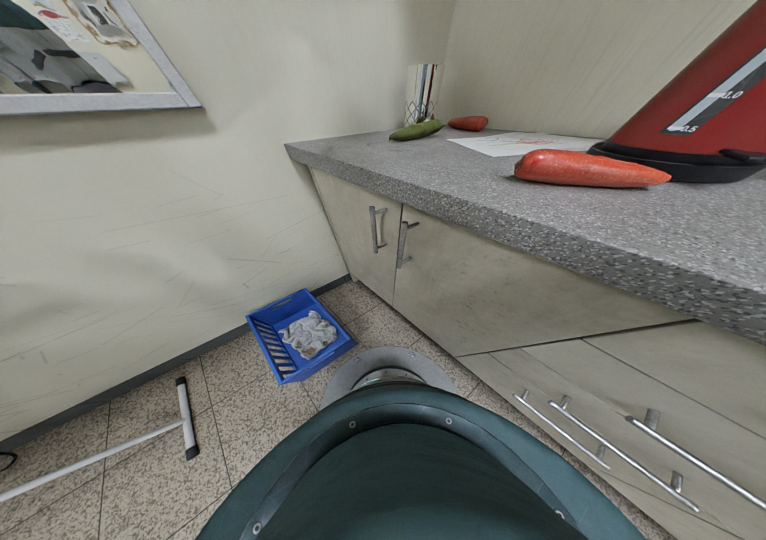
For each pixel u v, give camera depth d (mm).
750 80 166
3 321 392
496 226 190
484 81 501
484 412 139
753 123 177
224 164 416
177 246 479
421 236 350
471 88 529
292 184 535
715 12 276
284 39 338
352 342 804
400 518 51
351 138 474
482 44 460
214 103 344
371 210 345
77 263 393
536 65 423
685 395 203
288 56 355
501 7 405
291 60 361
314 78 399
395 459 82
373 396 148
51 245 354
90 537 506
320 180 509
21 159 276
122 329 554
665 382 207
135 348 628
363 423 134
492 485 69
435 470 72
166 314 603
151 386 769
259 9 301
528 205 183
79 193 329
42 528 518
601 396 291
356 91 461
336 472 84
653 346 191
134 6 246
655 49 323
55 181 307
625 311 188
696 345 166
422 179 243
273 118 407
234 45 312
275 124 417
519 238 181
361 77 446
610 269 145
